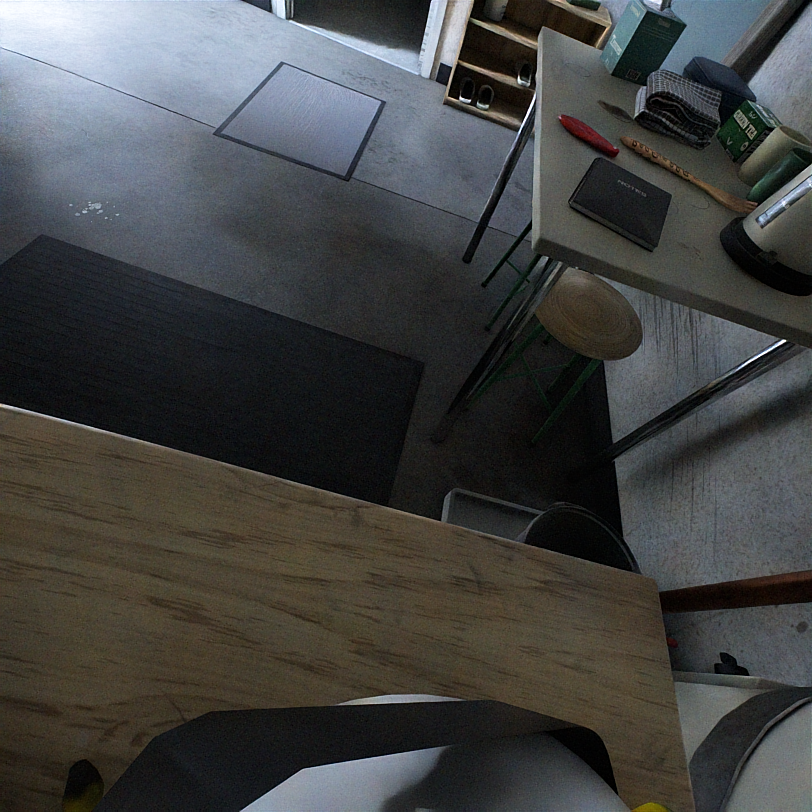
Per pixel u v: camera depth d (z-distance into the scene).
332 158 1.864
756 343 0.888
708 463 0.912
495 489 1.192
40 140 1.454
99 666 0.129
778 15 1.071
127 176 1.473
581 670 0.164
